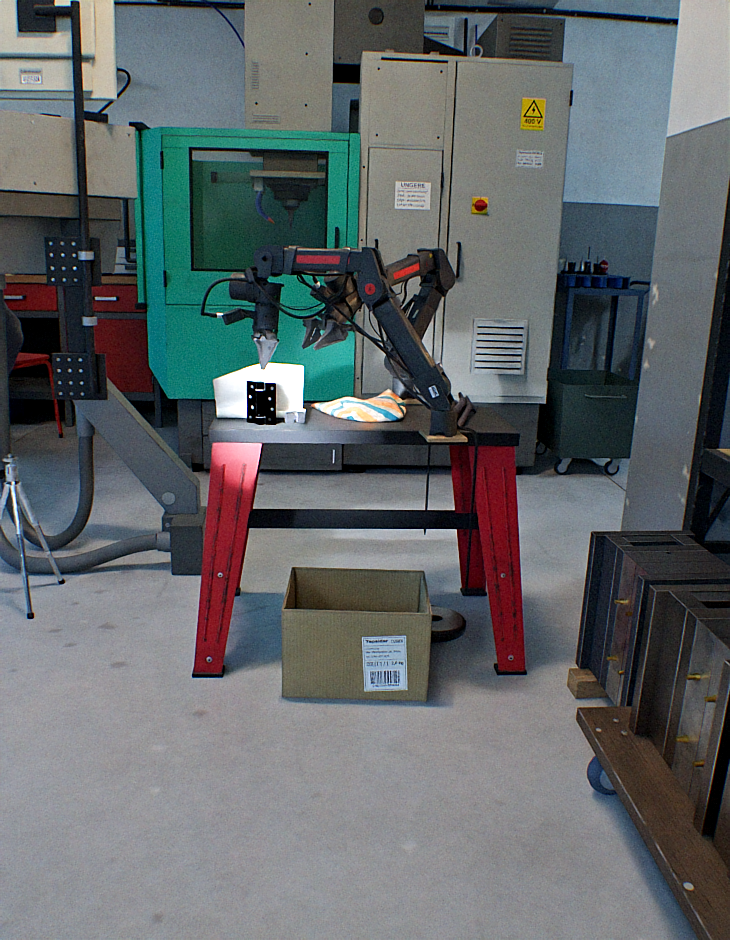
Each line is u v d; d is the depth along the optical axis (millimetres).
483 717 1746
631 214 4889
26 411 4798
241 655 1984
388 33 3448
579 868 1307
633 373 4659
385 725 1706
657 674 1395
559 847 1356
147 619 2159
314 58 3448
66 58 2243
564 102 3202
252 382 1848
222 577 1855
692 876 1096
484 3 4505
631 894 1252
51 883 1237
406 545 2772
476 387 3506
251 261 4464
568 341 4582
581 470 3822
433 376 1716
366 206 3284
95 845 1325
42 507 3049
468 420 1977
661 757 1370
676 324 2136
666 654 1361
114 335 4294
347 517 2266
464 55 4527
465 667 1959
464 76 3151
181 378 3399
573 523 3051
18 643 2000
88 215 2325
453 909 1218
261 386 1832
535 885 1269
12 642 2003
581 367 5136
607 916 1208
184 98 4544
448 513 2282
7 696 1760
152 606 2238
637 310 4558
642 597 1543
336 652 1768
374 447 3590
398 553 2695
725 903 1047
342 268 1706
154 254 3297
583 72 4642
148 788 1476
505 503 1881
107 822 1381
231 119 4592
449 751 1621
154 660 1944
